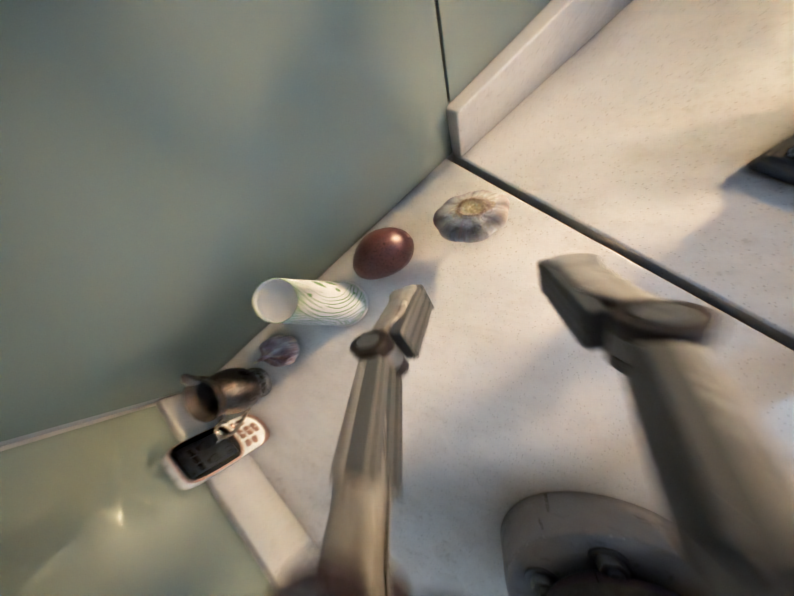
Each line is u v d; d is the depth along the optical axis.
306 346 0.329
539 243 0.224
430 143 0.220
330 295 0.232
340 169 0.188
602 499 0.206
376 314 0.289
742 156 0.176
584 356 0.214
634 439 0.203
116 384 0.265
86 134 0.100
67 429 0.288
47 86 0.085
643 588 0.154
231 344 0.340
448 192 0.254
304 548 0.321
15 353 0.166
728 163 0.178
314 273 0.302
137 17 0.084
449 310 0.257
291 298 0.204
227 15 0.094
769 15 0.169
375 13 0.119
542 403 0.227
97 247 0.138
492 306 0.241
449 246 0.255
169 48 0.093
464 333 0.252
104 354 0.215
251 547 0.295
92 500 0.254
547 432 0.226
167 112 0.108
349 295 0.261
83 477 0.263
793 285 0.169
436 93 0.178
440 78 0.170
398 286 0.277
